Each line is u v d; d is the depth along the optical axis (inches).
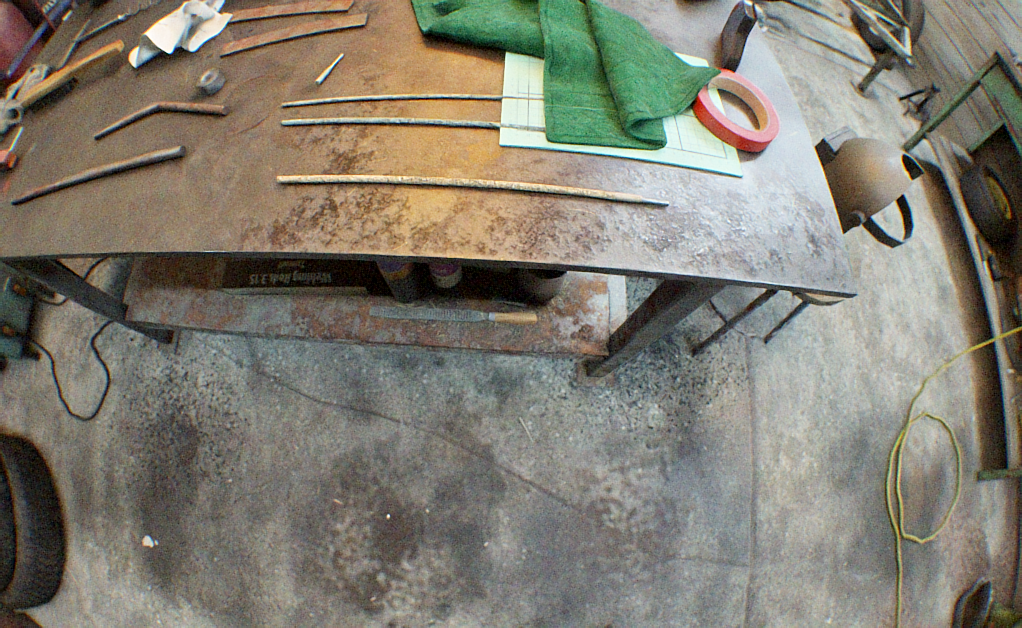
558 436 41.90
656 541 38.76
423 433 41.47
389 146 14.12
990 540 36.09
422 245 12.96
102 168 13.33
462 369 43.62
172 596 33.43
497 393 42.98
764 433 42.45
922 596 34.58
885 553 37.31
